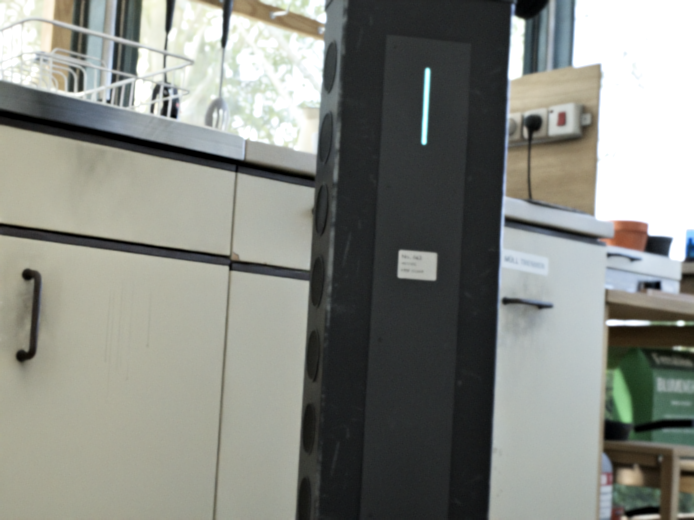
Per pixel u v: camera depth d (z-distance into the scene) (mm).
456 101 1355
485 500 1333
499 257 1353
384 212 1334
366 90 1342
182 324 1718
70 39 2406
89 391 1616
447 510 1323
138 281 1671
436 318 1335
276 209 1837
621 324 3031
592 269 2368
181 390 1715
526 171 2587
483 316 1346
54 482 1579
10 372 1540
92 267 1623
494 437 2165
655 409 3345
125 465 1652
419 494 1320
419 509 1319
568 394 2310
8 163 1543
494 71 1366
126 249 1658
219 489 1757
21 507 1547
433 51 1355
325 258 1343
